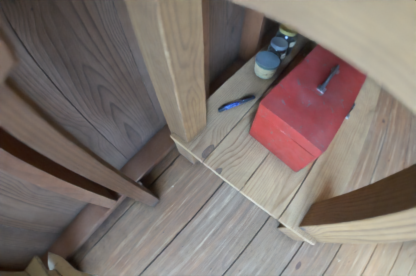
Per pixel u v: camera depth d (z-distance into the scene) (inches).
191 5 10.93
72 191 18.34
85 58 15.23
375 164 32.72
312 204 21.79
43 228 21.09
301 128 18.46
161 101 19.96
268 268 25.66
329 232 15.69
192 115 20.96
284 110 19.31
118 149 27.37
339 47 5.91
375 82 30.85
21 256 18.12
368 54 5.28
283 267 25.64
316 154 18.27
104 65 17.45
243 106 27.64
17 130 6.59
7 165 10.11
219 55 34.50
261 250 26.93
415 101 4.87
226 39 32.82
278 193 22.46
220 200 30.35
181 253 26.69
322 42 6.24
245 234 28.05
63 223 24.80
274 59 28.14
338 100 20.07
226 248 27.12
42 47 11.22
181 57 13.58
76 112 17.77
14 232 15.98
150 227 28.26
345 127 26.44
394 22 3.88
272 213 21.45
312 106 19.61
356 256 25.46
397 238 8.76
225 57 36.76
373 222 9.75
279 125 19.71
